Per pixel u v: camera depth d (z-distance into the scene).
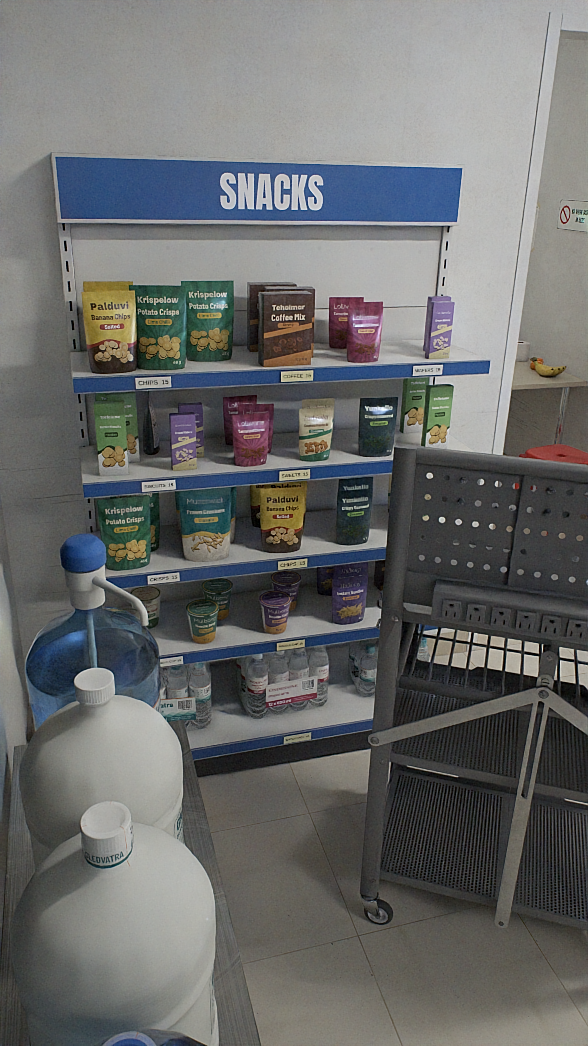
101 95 1.946
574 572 1.425
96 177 1.922
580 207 3.950
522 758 1.734
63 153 1.882
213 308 2.002
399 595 1.531
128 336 1.887
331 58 2.057
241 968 1.340
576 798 1.627
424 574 1.502
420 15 2.075
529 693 1.530
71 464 2.294
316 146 2.133
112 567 2.105
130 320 1.881
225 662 2.655
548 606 1.406
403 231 2.237
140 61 1.941
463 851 1.941
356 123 2.138
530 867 1.901
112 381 1.868
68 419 2.240
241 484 2.067
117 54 1.921
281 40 2.008
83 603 1.522
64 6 1.854
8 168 1.953
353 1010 1.707
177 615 2.418
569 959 1.831
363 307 2.033
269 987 1.751
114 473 2.012
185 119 2.019
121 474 2.016
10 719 1.998
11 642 2.193
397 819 2.032
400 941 1.863
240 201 2.036
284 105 2.070
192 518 2.124
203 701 2.294
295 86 2.060
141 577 2.094
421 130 2.193
